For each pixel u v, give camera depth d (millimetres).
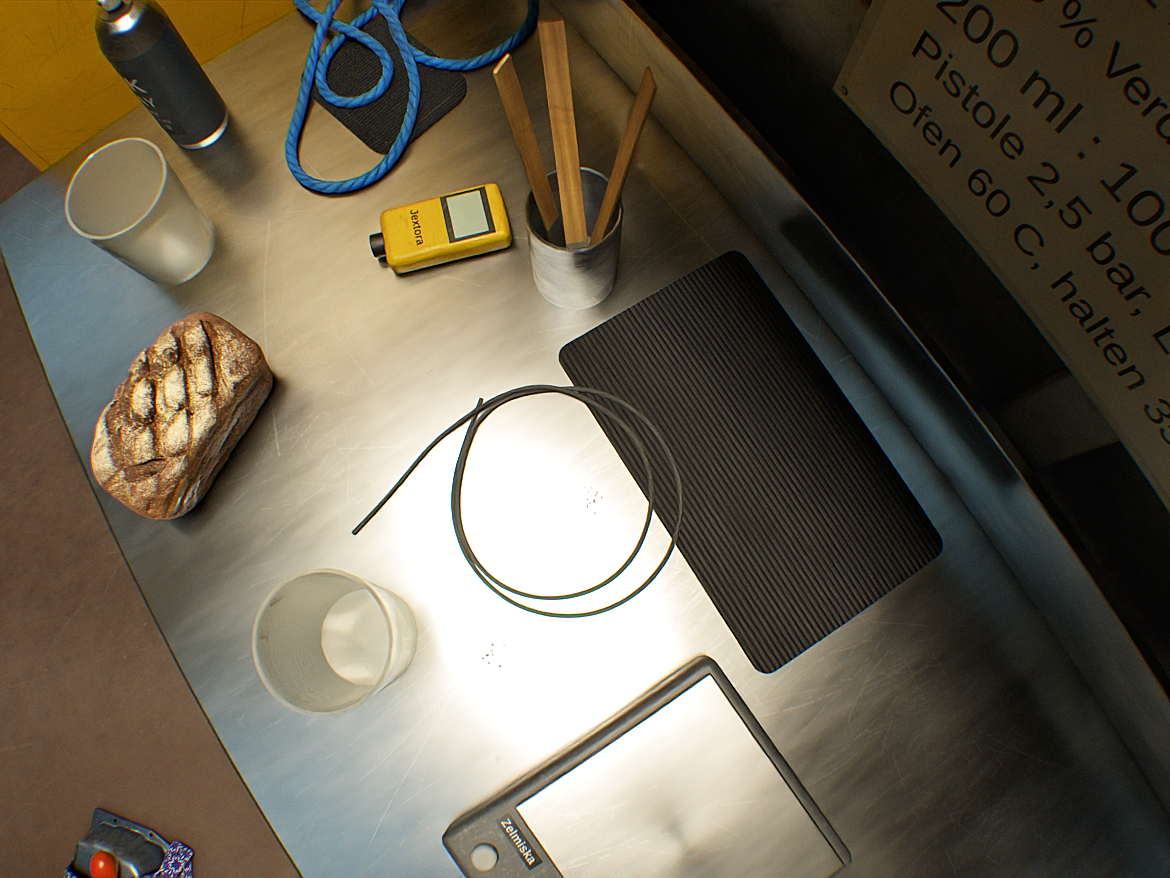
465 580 605
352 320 659
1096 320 416
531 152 521
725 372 639
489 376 645
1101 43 307
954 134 436
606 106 708
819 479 617
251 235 681
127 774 1399
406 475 622
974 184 446
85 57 687
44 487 1544
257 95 720
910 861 546
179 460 546
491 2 742
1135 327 390
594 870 506
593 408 633
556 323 655
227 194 692
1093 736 564
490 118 706
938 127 444
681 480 618
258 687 586
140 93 611
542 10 738
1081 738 564
